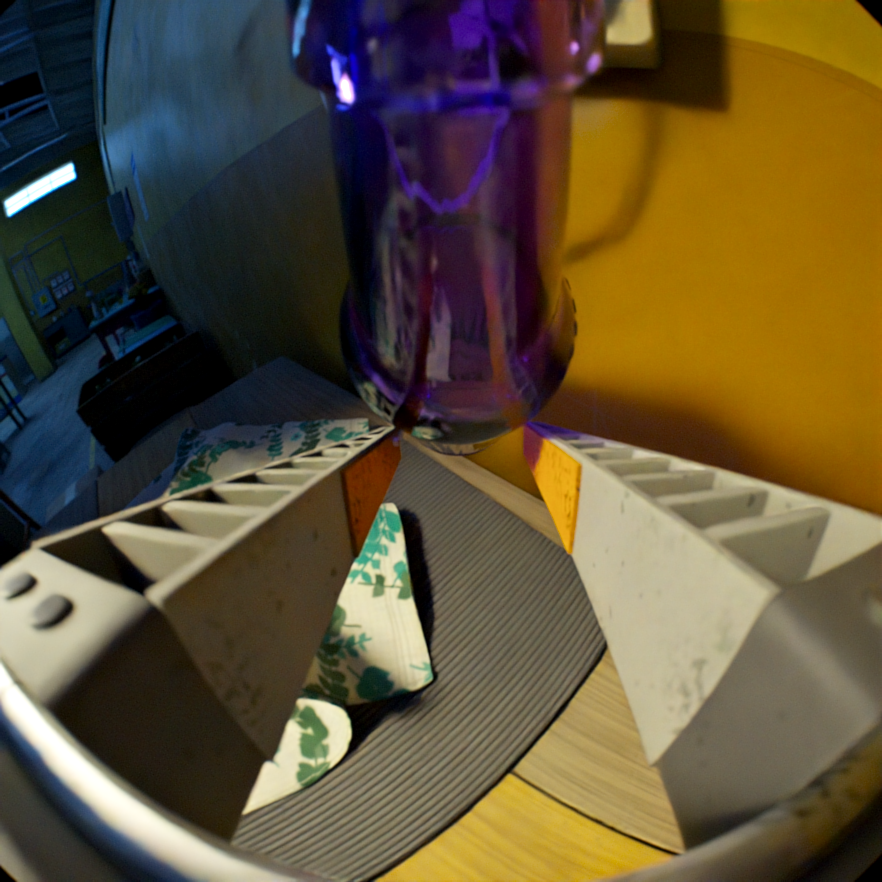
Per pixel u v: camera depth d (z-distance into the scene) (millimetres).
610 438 198
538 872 73
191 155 366
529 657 168
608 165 108
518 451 268
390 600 193
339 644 173
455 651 176
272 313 467
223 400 409
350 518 60
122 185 1398
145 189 778
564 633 176
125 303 1638
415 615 185
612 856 71
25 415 2527
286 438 333
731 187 77
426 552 228
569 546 58
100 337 1493
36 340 3079
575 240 143
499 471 302
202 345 950
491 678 162
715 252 99
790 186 58
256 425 359
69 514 267
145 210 948
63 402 2467
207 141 307
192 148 349
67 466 1575
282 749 128
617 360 166
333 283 310
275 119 210
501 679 161
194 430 334
